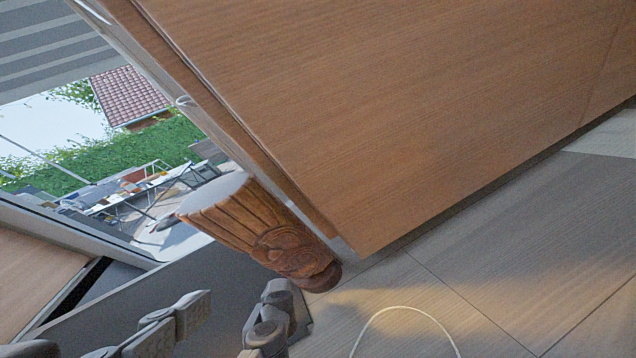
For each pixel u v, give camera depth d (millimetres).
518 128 221
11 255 493
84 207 3766
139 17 109
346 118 130
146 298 381
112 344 314
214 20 84
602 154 307
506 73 170
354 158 149
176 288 377
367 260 290
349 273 282
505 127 209
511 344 170
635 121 343
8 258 485
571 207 254
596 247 208
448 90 154
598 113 288
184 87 131
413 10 114
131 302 387
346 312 239
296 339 229
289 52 100
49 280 517
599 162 297
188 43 84
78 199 2960
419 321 206
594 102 266
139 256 713
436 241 278
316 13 97
